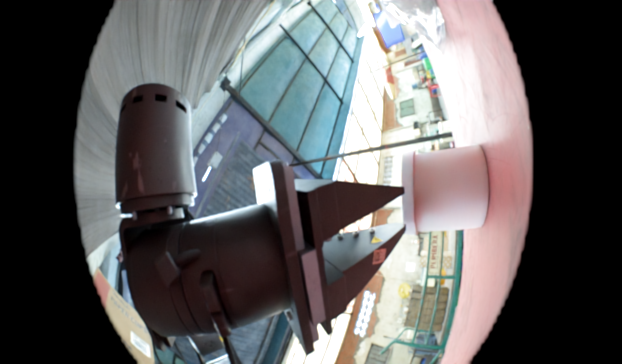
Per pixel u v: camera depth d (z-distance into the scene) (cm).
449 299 62.5
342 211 9.0
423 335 225.5
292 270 6.9
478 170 7.7
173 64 57.6
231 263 6.6
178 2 30.5
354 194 9.4
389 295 359.6
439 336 56.0
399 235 11.3
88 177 12.6
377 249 10.1
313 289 7.3
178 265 5.2
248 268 6.8
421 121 561.2
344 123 376.7
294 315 7.5
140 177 5.3
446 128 239.9
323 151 348.1
